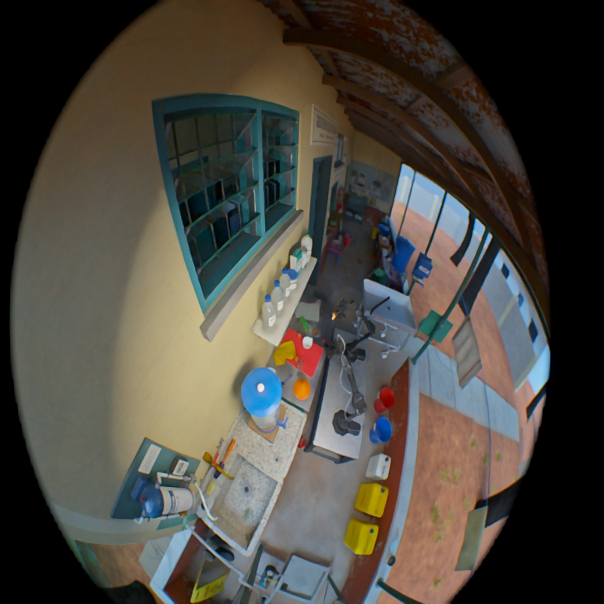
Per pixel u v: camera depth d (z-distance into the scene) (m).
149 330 0.407
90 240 0.171
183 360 0.584
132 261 0.303
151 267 0.366
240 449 1.184
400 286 2.831
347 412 1.462
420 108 0.474
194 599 0.419
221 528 0.844
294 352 1.698
